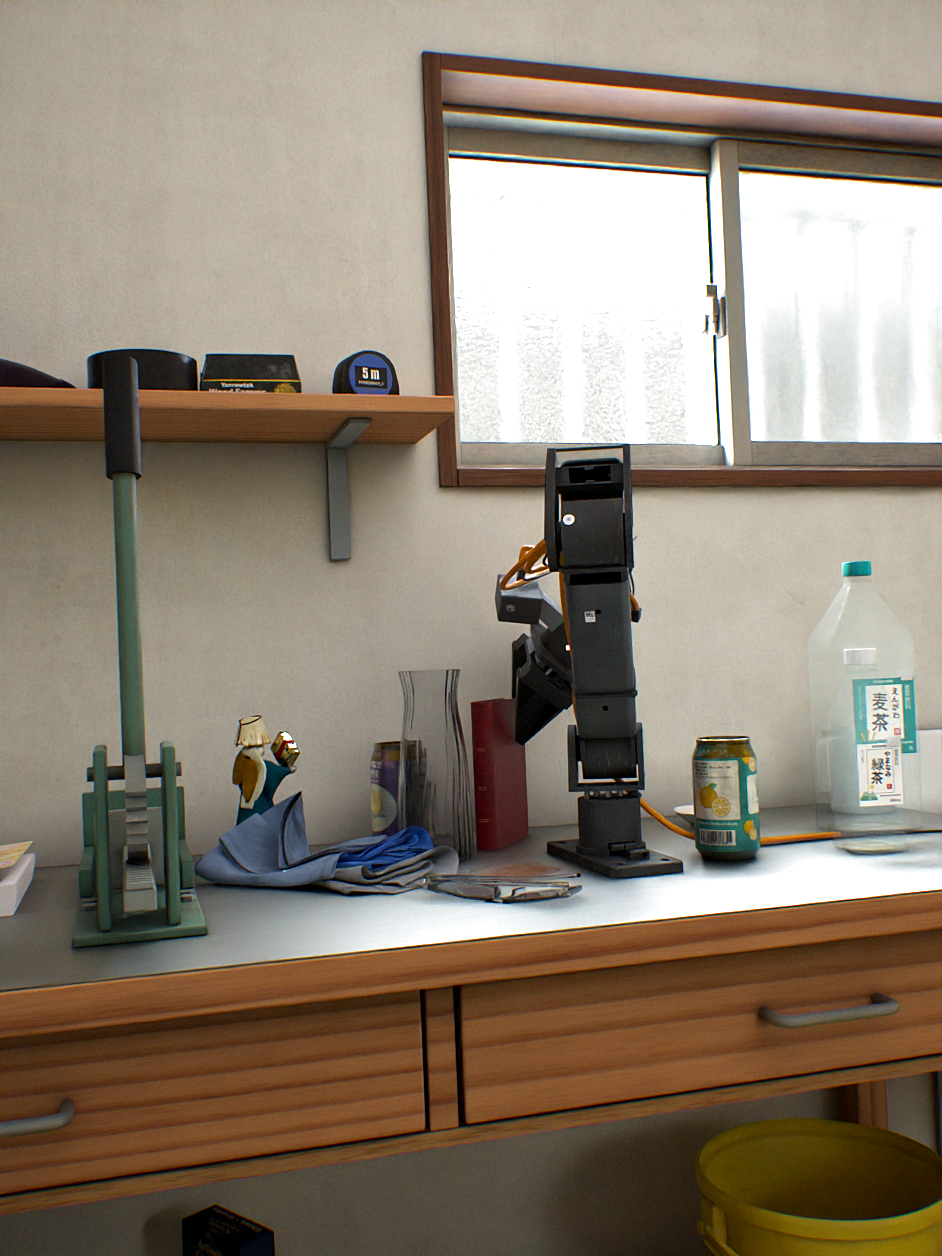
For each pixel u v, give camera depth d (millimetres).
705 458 1757
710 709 1612
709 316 1755
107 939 967
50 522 1393
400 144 1521
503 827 1387
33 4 1406
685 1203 1580
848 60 1702
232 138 1464
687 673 1605
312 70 1493
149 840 1158
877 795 1230
